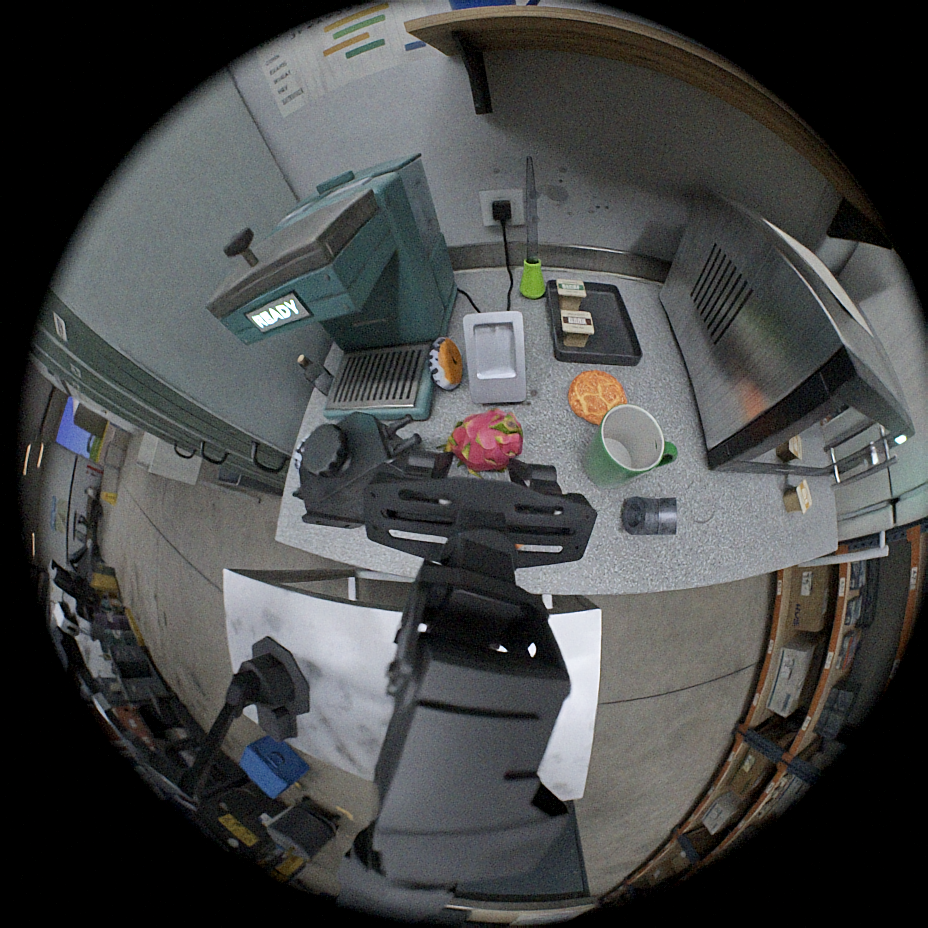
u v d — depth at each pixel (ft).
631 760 2.168
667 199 0.857
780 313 0.431
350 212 0.481
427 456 0.629
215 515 4.913
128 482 7.602
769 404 0.584
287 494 1.313
